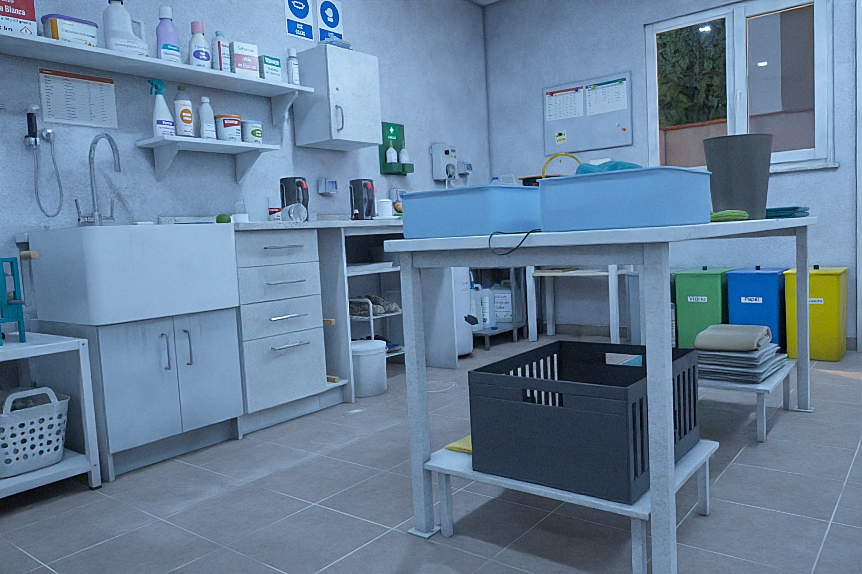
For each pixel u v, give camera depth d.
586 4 4.618
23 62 2.586
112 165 2.864
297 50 3.675
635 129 4.487
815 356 3.621
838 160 3.774
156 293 2.378
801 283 2.657
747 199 2.280
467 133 4.984
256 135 3.256
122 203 2.900
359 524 1.850
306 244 2.979
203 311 2.573
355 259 4.047
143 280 2.339
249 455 2.509
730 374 2.455
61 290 2.347
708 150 2.323
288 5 3.619
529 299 4.707
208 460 2.476
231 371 2.663
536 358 1.918
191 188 3.165
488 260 1.559
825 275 3.549
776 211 2.449
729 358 2.482
